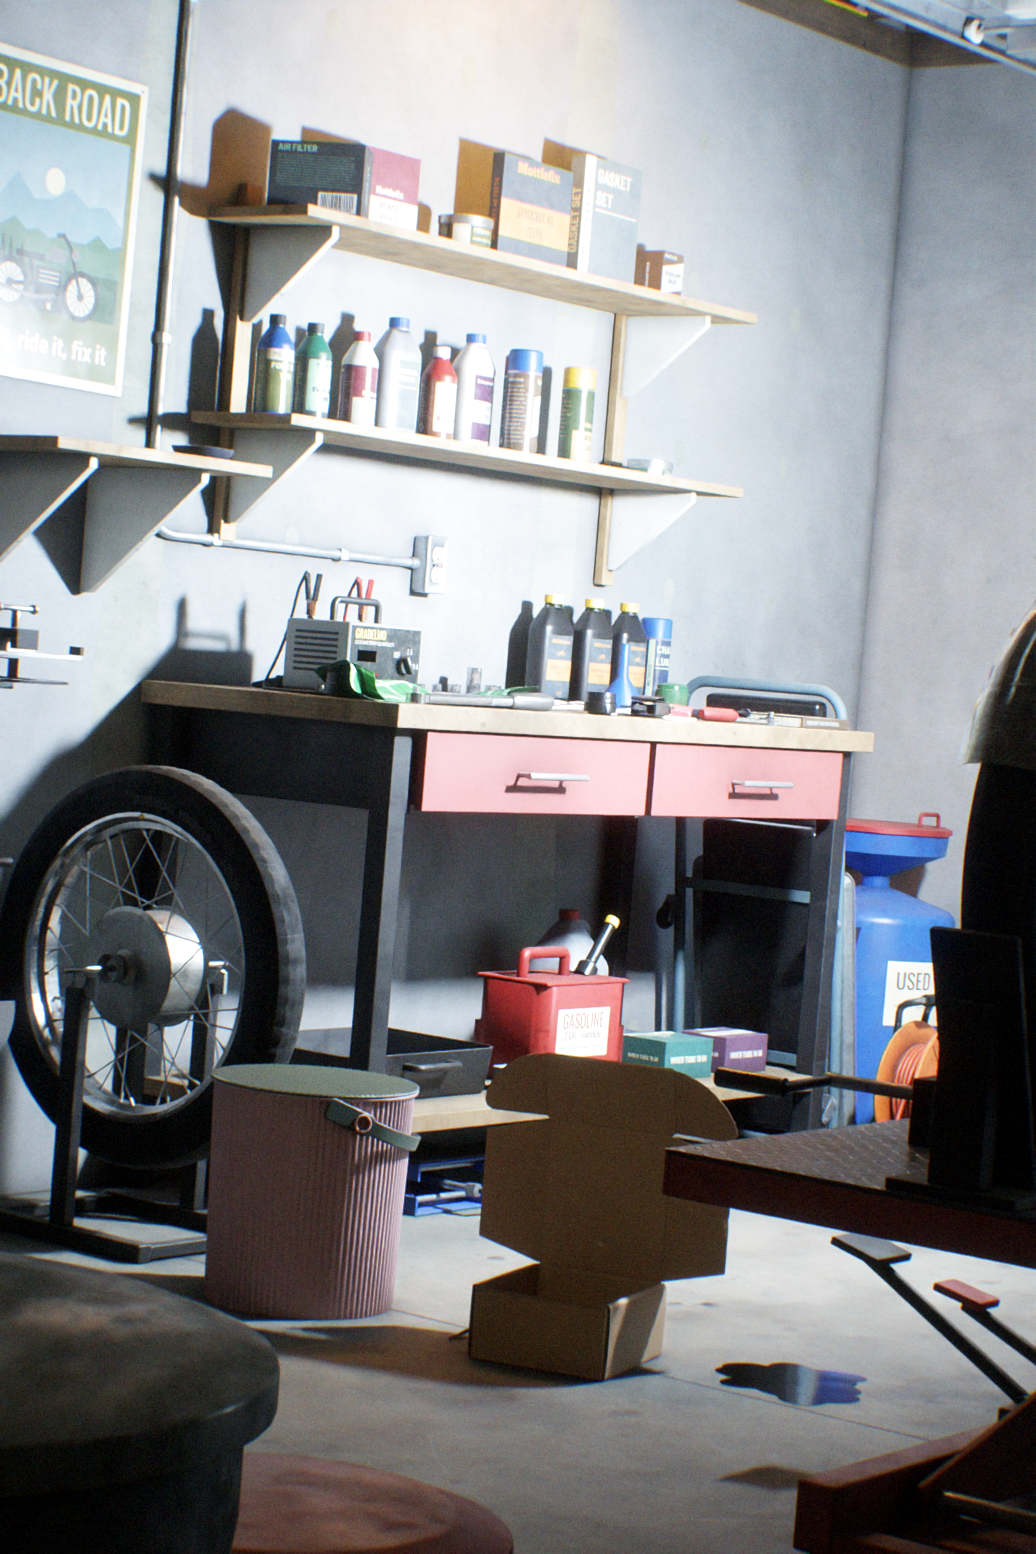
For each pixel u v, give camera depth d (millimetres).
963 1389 4516
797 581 7244
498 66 6240
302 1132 4616
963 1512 3555
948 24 5900
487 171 6241
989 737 3178
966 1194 3153
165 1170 5755
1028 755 3152
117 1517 1518
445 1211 5628
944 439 7367
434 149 6108
